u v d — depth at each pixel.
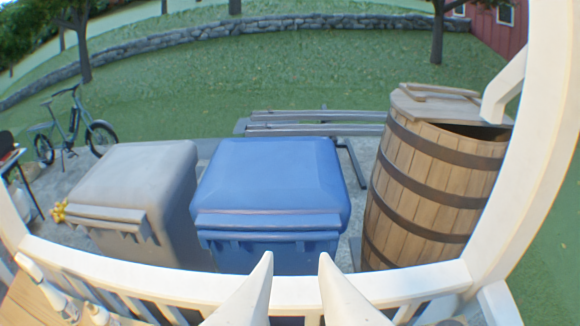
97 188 0.796
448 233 0.688
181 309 1.123
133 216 0.717
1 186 0.429
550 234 1.475
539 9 0.213
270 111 2.334
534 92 0.286
